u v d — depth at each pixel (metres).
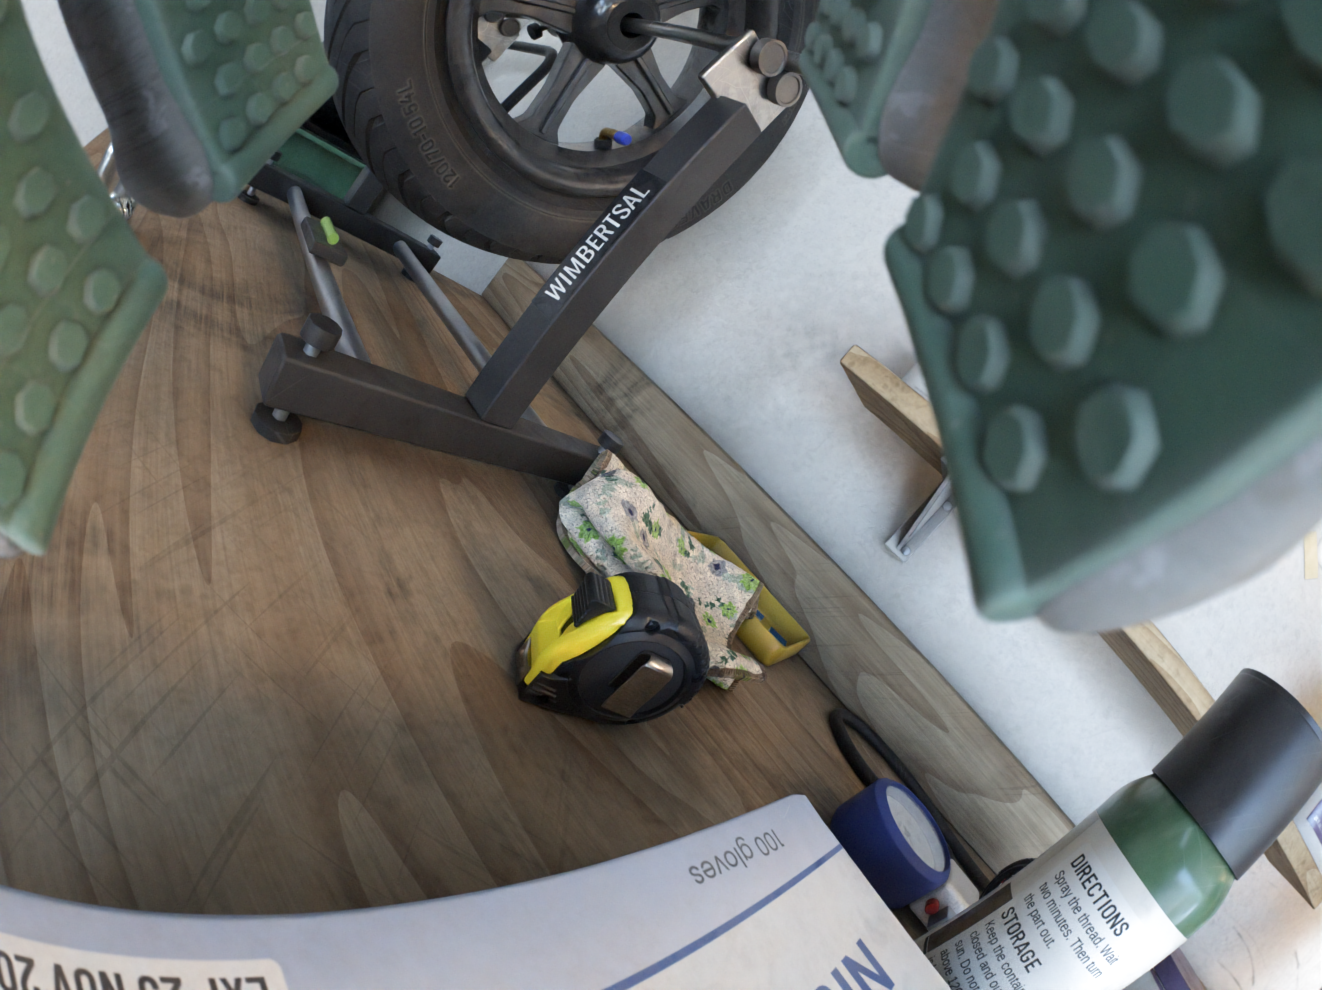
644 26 0.285
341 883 0.095
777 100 0.247
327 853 0.099
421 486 0.266
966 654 0.429
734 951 0.084
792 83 0.244
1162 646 0.251
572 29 0.297
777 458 0.538
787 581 0.491
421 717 0.159
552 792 0.172
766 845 0.120
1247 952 0.200
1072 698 0.376
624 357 0.613
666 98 0.387
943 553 0.452
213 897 0.068
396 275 0.529
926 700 0.418
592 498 0.322
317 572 0.170
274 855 0.088
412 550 0.223
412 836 0.122
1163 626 0.344
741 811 0.234
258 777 0.100
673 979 0.071
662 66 0.702
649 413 0.585
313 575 0.168
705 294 0.603
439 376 0.399
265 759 0.106
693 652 0.205
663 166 0.244
